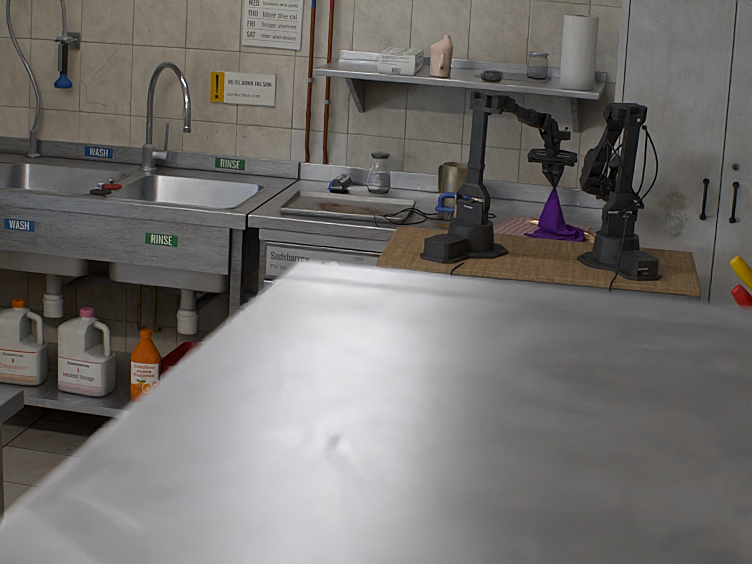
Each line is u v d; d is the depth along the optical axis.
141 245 5.000
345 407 0.609
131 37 5.518
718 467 0.564
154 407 0.596
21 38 5.610
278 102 5.460
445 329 0.722
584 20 4.862
